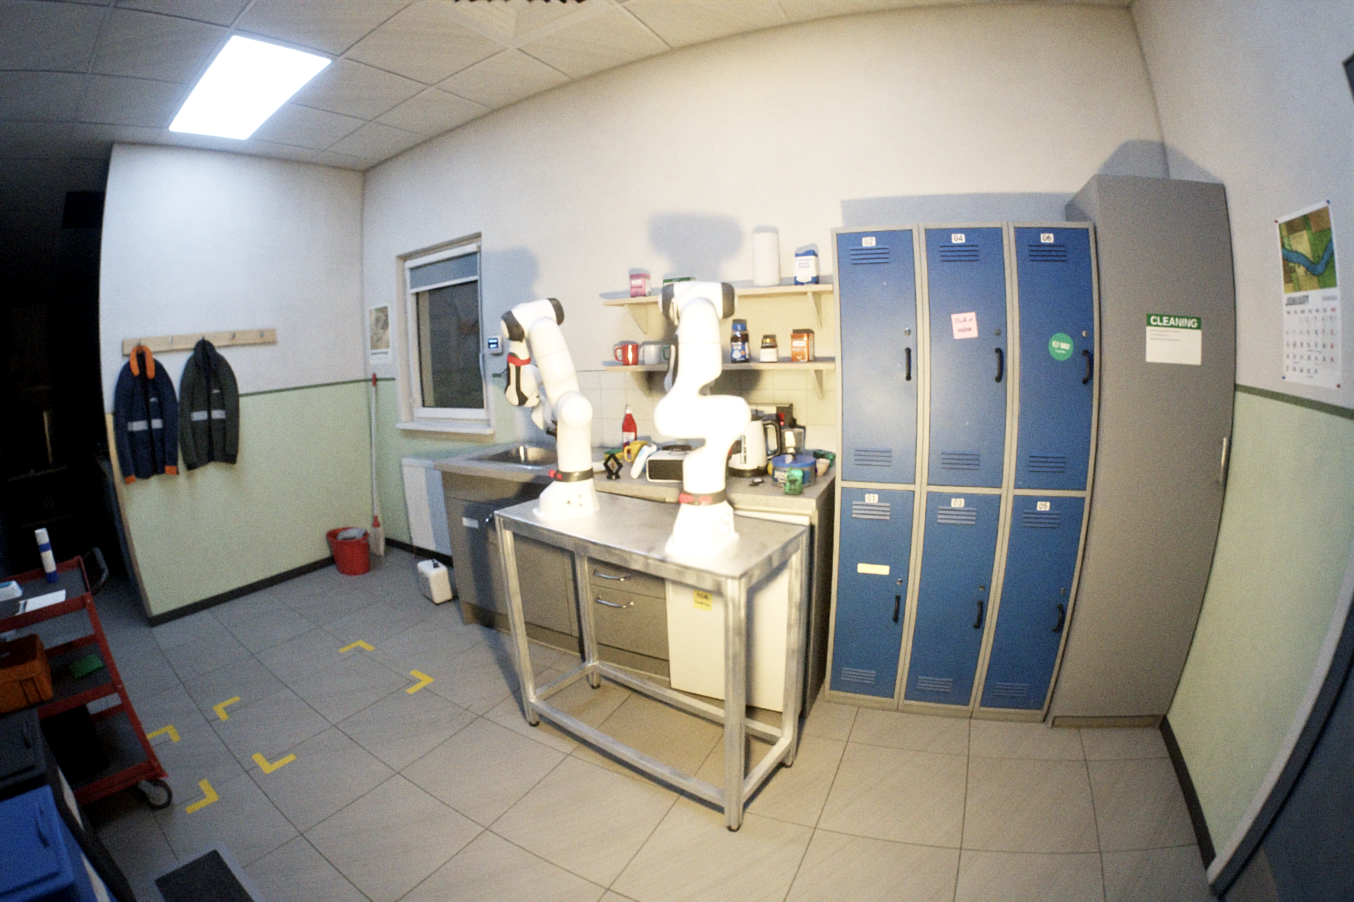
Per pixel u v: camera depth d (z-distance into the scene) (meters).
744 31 2.199
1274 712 0.694
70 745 0.802
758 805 1.484
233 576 2.760
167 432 2.331
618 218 2.647
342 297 3.541
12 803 0.312
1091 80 1.587
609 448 2.824
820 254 2.243
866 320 1.773
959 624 1.740
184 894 0.725
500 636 2.642
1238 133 0.925
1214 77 0.961
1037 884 0.935
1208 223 1.146
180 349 2.453
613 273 2.700
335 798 1.366
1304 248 0.723
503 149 2.925
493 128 2.944
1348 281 0.560
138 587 2.172
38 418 2.961
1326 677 0.531
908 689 1.848
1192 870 0.714
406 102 2.594
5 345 3.229
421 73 2.304
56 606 0.853
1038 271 1.493
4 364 3.118
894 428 1.777
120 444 2.043
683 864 1.254
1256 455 1.033
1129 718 1.438
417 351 3.602
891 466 1.797
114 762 0.959
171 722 1.479
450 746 1.754
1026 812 1.219
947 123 1.913
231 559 2.759
